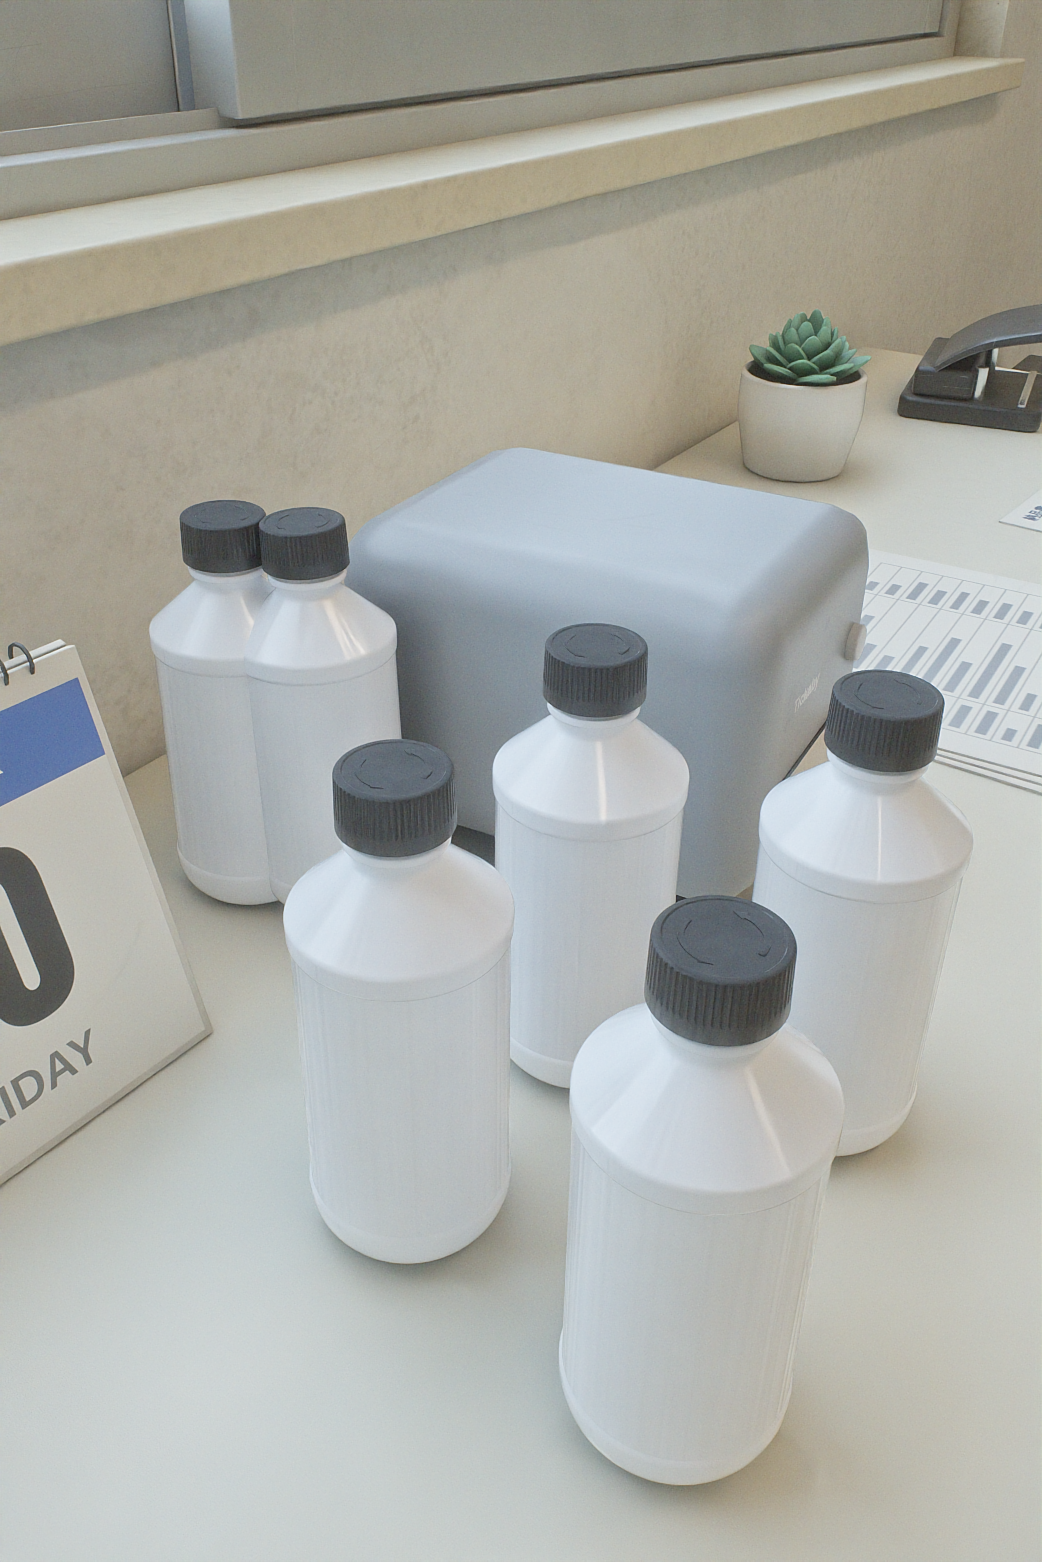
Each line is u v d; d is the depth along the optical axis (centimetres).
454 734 49.2
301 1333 34.8
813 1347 34.7
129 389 52.8
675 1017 25.3
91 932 40.4
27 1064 39.0
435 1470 31.7
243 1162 39.6
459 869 32.0
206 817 47.3
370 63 66.3
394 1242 35.1
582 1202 28.0
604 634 36.8
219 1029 44.4
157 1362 34.0
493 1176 35.7
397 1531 30.5
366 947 30.6
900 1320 35.4
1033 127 150.2
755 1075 26.1
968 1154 40.3
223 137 58.9
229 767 46.0
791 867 34.9
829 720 34.4
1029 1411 33.2
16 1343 34.5
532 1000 40.0
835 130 98.3
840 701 33.8
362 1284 36.1
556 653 35.7
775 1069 26.3
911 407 102.6
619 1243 27.2
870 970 35.4
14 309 44.9
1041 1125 41.3
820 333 86.9
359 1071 32.2
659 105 89.3
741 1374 28.6
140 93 59.8
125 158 54.9
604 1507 31.0
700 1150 25.6
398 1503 31.1
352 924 30.9
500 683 47.1
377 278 63.4
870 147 110.9
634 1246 26.9
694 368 95.2
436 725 49.4
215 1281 36.1
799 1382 33.8
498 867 39.2
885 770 33.7
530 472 52.6
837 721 34.0
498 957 31.8
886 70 117.6
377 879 31.0
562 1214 38.2
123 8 57.8
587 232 77.9
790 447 88.6
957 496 88.6
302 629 43.5
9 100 54.6
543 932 38.5
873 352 119.8
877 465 93.7
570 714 36.4
